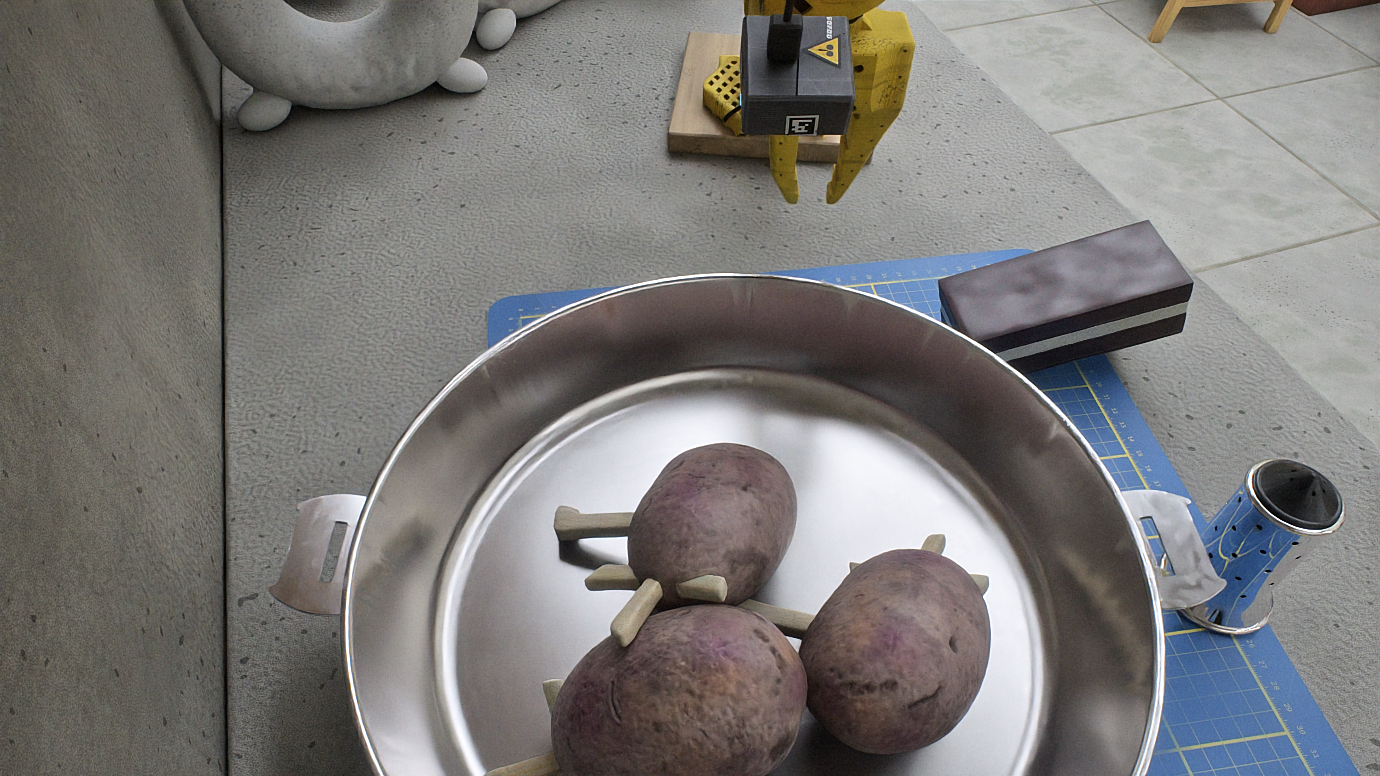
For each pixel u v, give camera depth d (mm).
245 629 420
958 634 339
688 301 485
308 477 476
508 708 387
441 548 426
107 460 347
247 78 654
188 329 489
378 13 670
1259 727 391
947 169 659
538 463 471
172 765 337
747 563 365
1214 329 554
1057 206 631
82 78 425
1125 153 2049
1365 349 1653
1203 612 419
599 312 473
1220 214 1907
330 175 648
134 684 323
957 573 368
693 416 493
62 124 387
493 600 420
